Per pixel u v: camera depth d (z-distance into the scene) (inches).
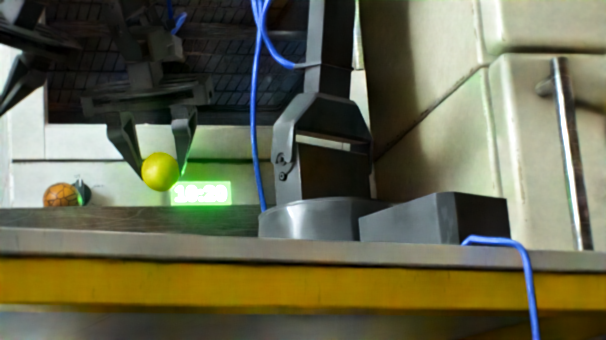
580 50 62.14
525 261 36.99
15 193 61.00
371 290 35.61
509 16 60.82
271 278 34.22
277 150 45.96
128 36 57.23
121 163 62.72
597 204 59.31
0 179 69.85
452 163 65.96
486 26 61.84
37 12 55.65
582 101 60.58
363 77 67.22
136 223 54.86
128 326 43.46
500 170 60.49
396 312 36.59
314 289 34.75
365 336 50.39
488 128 61.86
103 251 32.09
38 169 61.59
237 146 64.45
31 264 31.18
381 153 76.86
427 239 40.12
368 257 35.77
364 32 79.40
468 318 47.67
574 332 46.70
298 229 44.11
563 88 57.75
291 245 34.70
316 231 43.96
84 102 59.35
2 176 67.76
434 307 36.48
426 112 69.66
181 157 59.85
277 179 46.17
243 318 43.64
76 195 56.42
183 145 59.48
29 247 31.20
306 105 45.97
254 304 33.77
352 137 47.35
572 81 60.73
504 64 60.22
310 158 45.85
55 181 61.64
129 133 60.86
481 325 49.80
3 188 66.86
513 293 37.93
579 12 61.86
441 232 39.76
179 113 58.82
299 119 45.67
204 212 55.75
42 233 31.45
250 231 56.26
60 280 31.42
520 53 60.63
